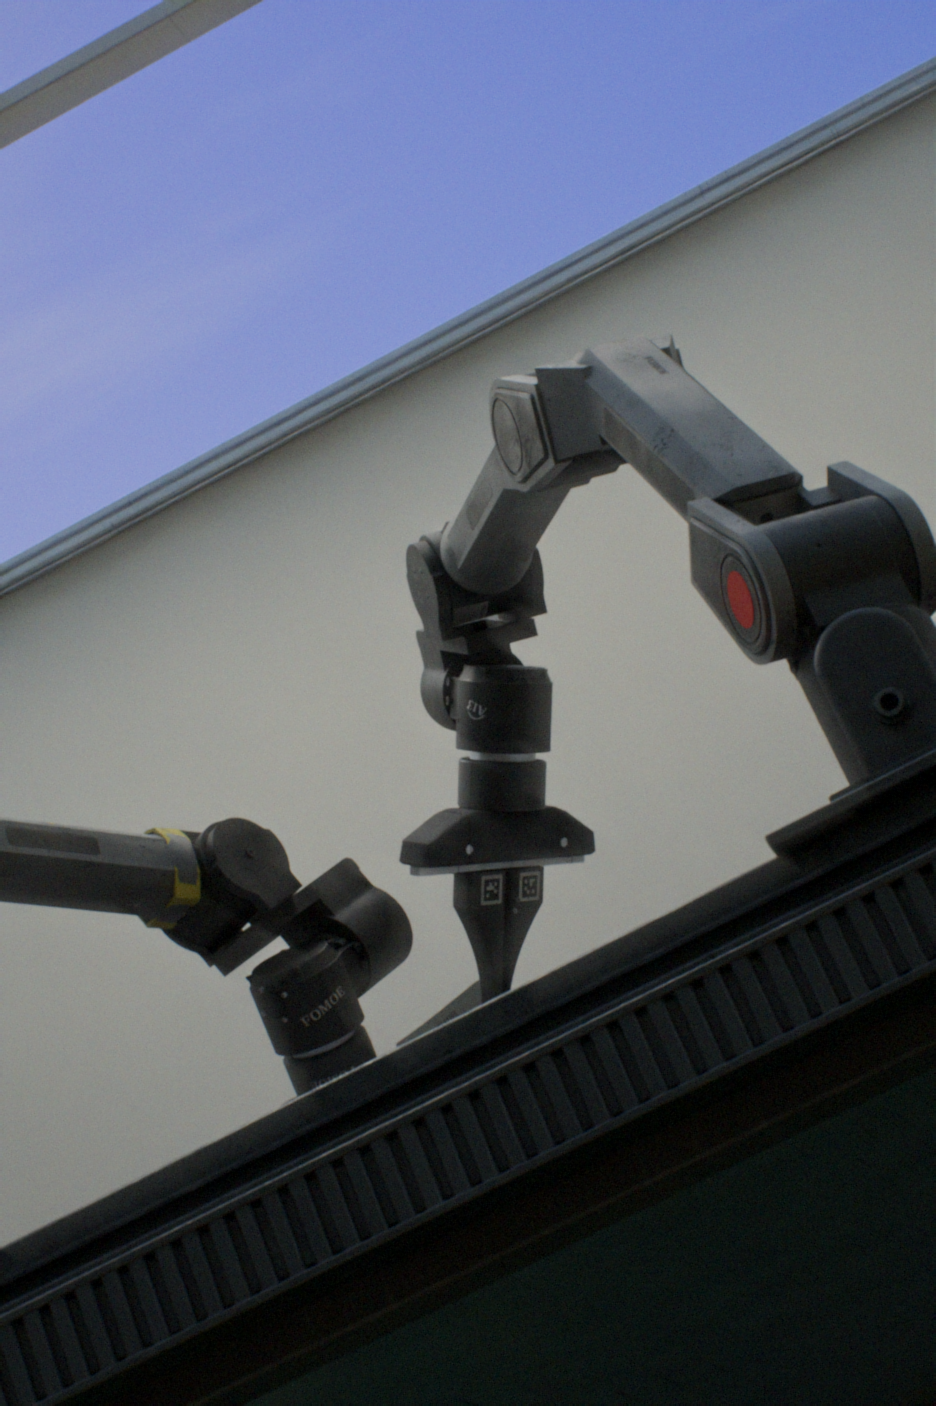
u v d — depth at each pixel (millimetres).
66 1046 2378
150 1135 2327
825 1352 1719
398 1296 1192
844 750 1254
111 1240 1251
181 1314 1176
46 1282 1254
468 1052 1222
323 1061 1772
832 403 2349
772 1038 1136
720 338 2402
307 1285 1169
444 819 1786
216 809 2406
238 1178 1241
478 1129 1162
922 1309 1717
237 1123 2307
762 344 2387
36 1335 1193
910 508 1290
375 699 2393
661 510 2367
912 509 1289
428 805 2346
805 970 1141
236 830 1784
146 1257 1194
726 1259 1453
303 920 1825
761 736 2274
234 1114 2310
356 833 2358
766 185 2436
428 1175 1162
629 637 2338
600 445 1463
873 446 2325
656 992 1156
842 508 1294
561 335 2451
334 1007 1769
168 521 2514
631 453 1426
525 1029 1222
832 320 2374
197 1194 1245
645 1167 1177
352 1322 1194
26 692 2503
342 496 2467
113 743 2458
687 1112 1160
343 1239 1165
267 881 1775
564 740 2326
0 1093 2383
